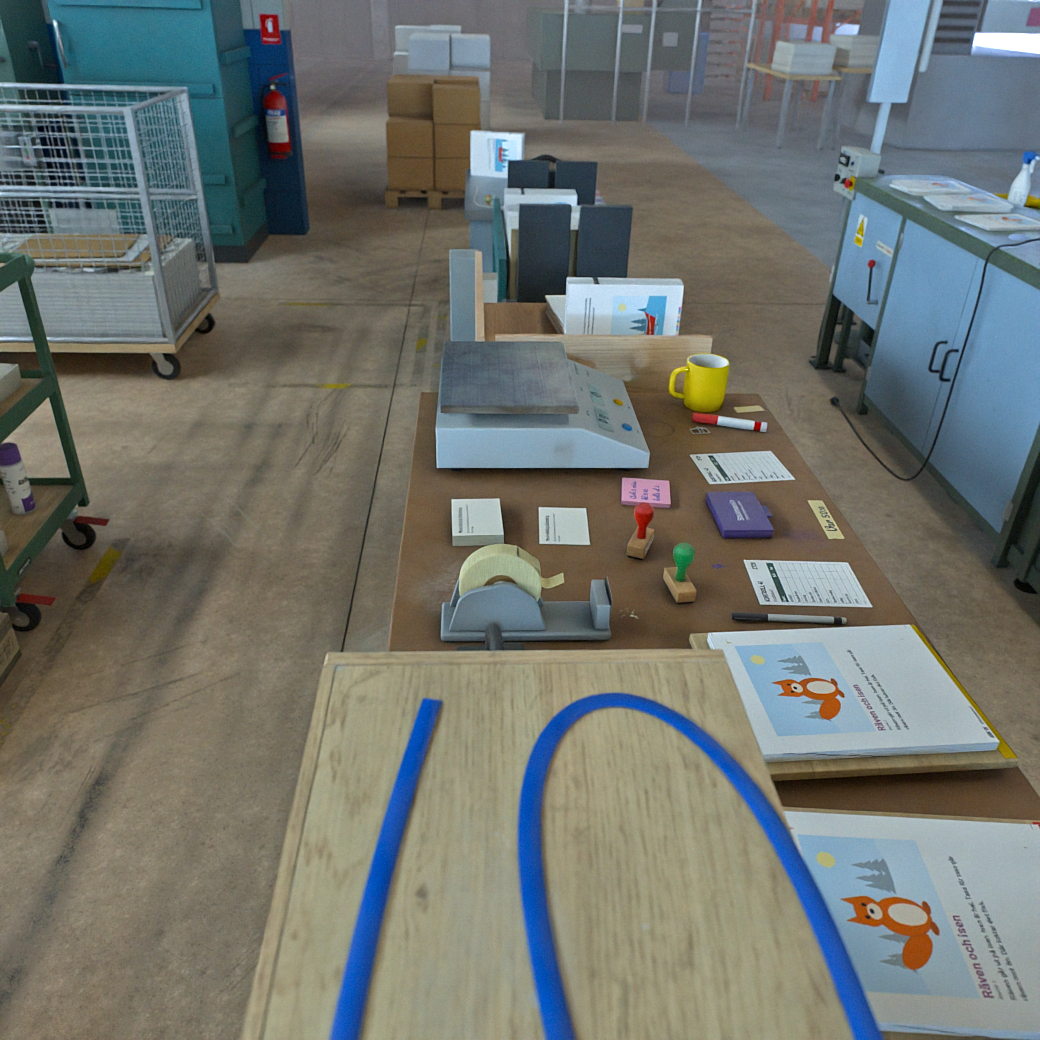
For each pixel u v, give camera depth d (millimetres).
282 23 5734
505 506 1374
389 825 481
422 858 465
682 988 408
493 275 2511
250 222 5834
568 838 478
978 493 2983
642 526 1248
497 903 443
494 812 492
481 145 4190
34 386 2577
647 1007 400
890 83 4632
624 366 1818
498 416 1456
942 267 3208
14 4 5265
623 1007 400
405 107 7221
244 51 5582
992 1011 671
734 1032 391
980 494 2971
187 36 5049
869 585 1213
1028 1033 660
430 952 420
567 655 608
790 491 1436
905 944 717
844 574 1233
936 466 3250
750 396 1768
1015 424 2780
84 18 4985
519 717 556
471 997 402
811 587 1204
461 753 529
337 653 604
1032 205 3890
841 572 1237
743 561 1257
